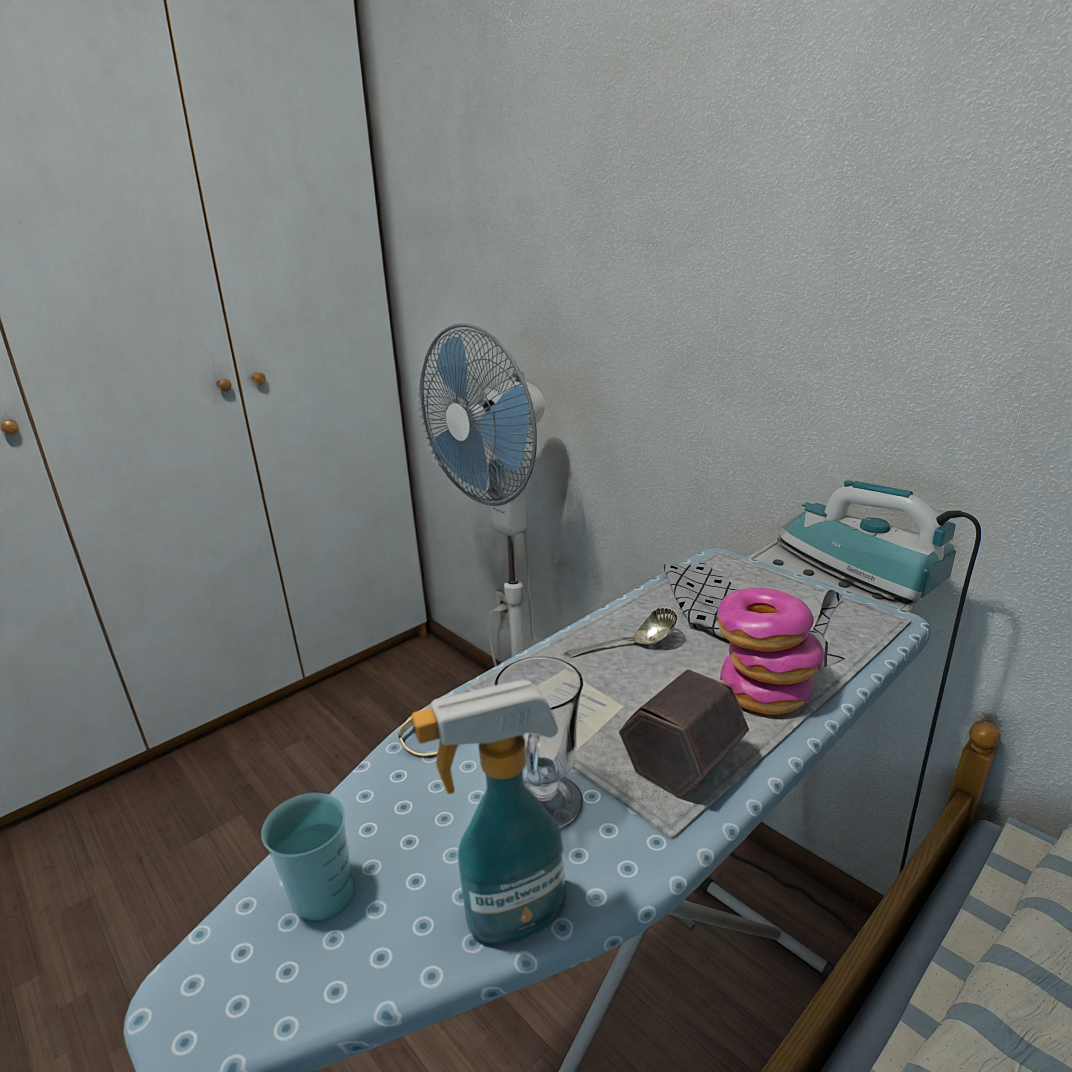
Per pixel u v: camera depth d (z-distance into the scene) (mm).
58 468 1589
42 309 1477
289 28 1646
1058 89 825
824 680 808
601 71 1308
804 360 1202
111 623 1772
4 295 1422
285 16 1631
